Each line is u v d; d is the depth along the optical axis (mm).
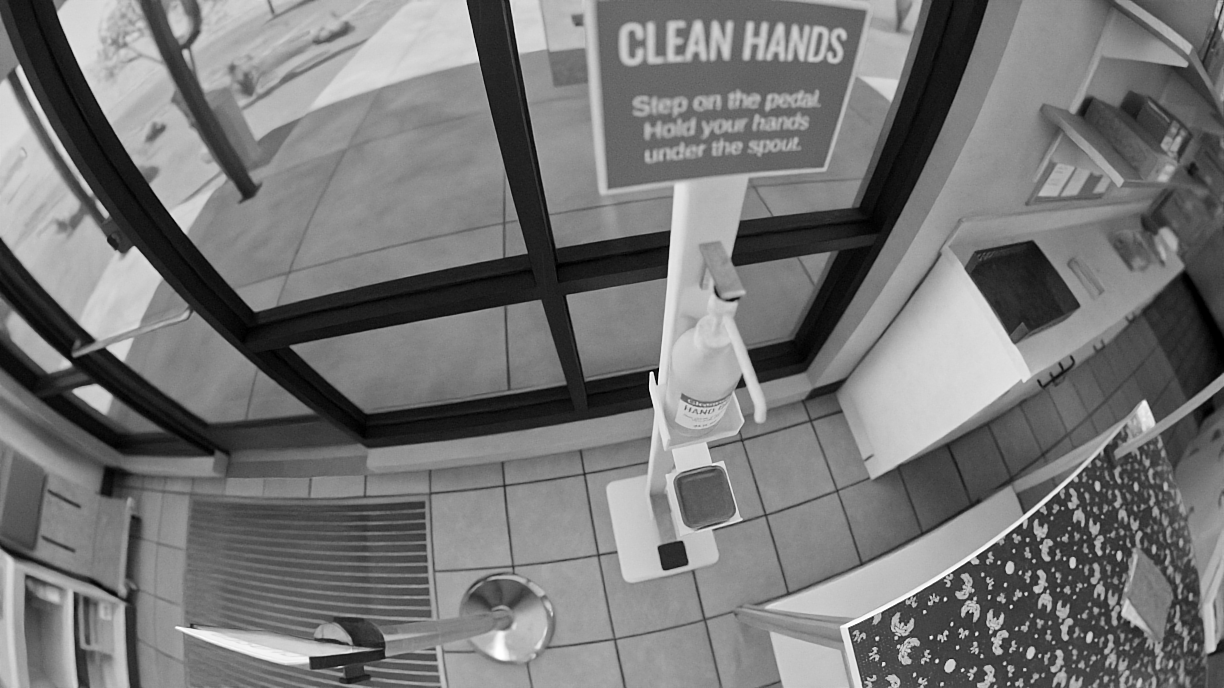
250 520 1307
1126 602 279
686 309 495
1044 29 419
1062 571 403
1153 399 1272
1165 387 1286
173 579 1031
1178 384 1255
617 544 1335
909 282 1054
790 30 237
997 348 781
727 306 395
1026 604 394
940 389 1009
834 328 1343
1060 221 946
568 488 1468
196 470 1322
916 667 390
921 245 916
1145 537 350
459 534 1358
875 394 1350
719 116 289
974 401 870
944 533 1030
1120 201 964
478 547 1331
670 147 305
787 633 712
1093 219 994
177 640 839
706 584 1234
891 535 1252
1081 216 953
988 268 860
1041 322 746
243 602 1067
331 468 1493
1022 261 873
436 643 654
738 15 226
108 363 806
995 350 788
